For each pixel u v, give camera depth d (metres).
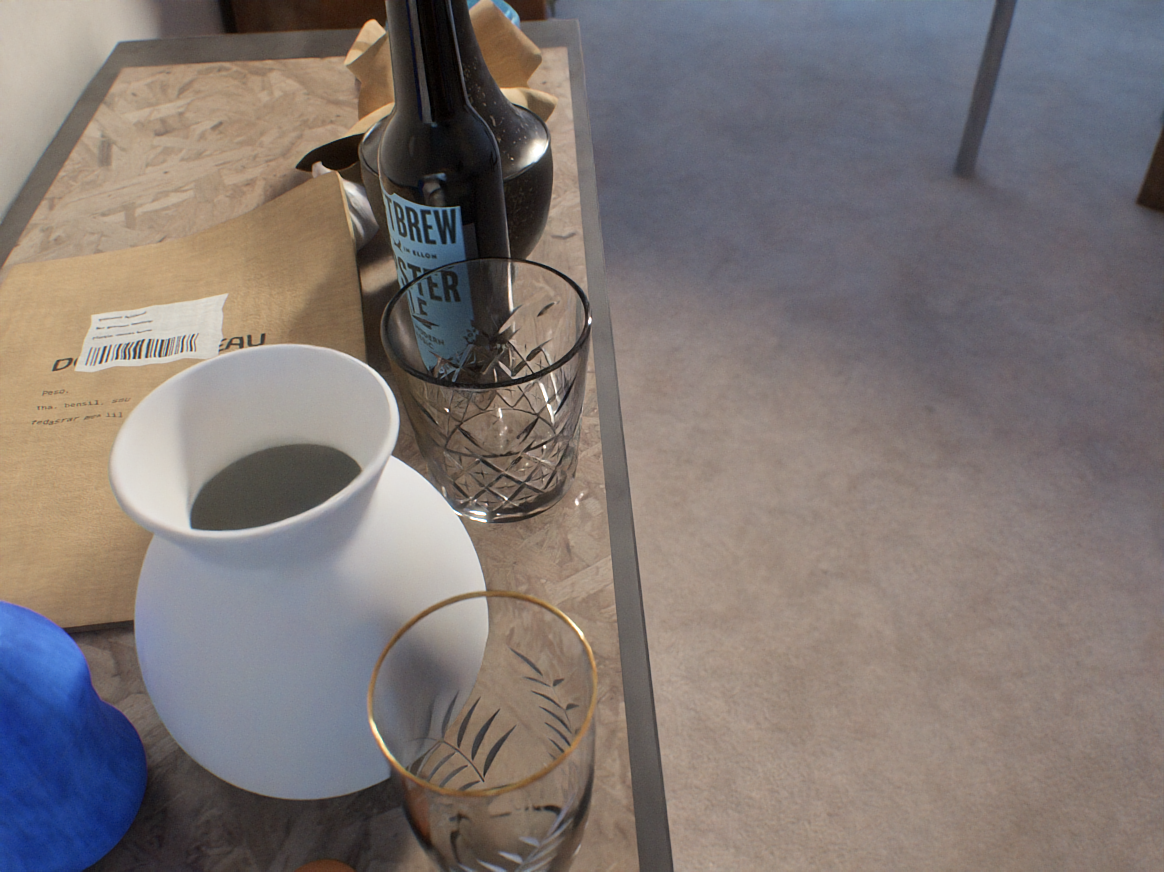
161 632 0.316
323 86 0.792
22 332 0.573
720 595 1.378
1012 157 2.178
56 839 0.332
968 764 1.199
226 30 1.230
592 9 2.785
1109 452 1.554
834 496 1.502
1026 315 1.795
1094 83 2.416
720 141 2.260
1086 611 1.349
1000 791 1.175
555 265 0.616
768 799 1.174
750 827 1.151
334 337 0.553
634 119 2.341
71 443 0.507
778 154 2.213
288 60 0.826
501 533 0.465
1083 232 1.973
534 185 0.534
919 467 1.540
